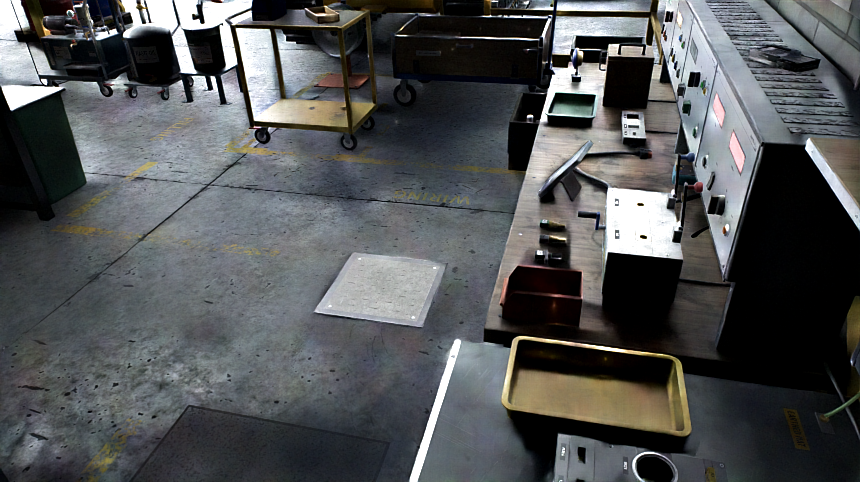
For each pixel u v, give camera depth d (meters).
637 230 1.333
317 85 5.684
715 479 0.895
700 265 1.465
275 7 4.096
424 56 4.828
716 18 1.717
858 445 1.009
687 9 1.915
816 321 1.128
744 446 1.015
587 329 1.279
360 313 2.774
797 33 1.548
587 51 4.181
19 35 7.581
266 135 4.486
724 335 1.194
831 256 1.047
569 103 2.455
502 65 4.713
